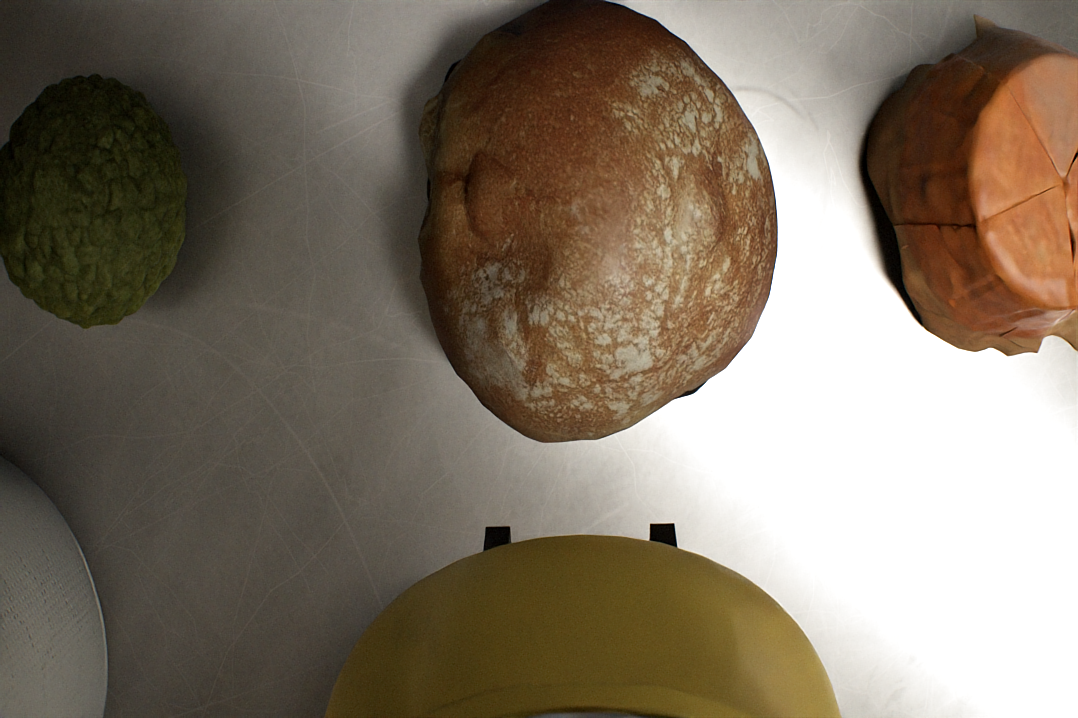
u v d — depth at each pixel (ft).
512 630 0.496
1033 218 1.004
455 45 1.195
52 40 1.198
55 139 1.033
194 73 1.200
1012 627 1.245
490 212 1.040
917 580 1.241
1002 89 0.998
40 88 1.203
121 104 1.076
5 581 1.077
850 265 1.211
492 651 0.488
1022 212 1.004
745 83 1.194
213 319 1.224
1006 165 1.001
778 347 1.219
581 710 0.384
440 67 1.197
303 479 1.239
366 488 1.239
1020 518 1.234
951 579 1.241
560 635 0.489
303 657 1.257
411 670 0.499
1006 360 1.218
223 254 1.217
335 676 1.258
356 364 1.226
